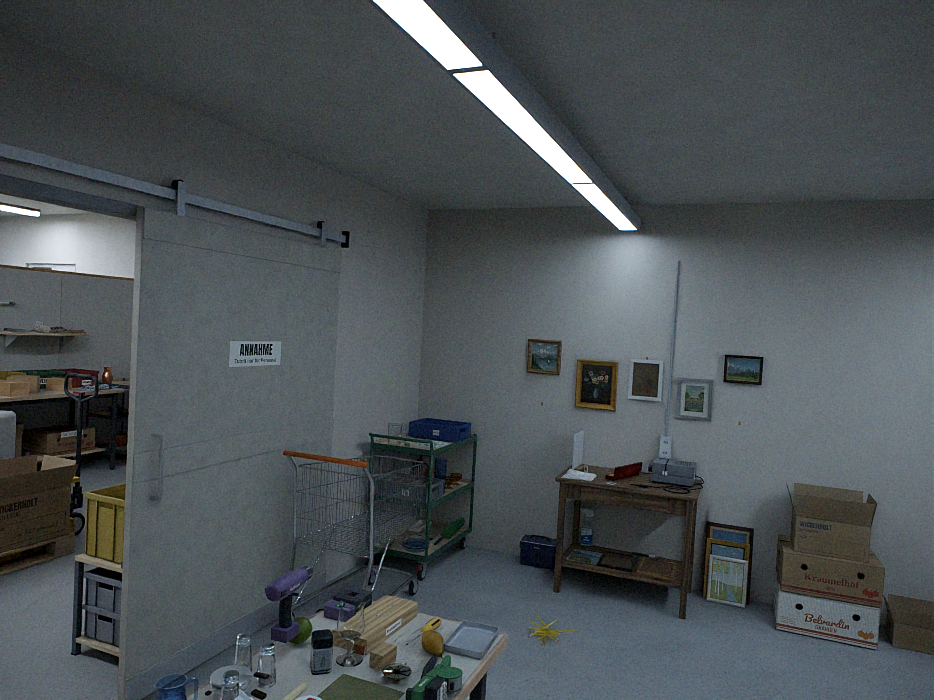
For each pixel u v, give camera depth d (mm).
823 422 4320
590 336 4915
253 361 3487
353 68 2486
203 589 3258
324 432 4116
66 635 3504
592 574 4818
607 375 4847
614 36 2101
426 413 5452
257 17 2105
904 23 1916
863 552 3899
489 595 4336
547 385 5047
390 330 4974
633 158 3525
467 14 1717
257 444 3546
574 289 4960
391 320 4978
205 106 3040
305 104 2934
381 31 2157
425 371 5453
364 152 3707
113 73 2678
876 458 4205
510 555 5128
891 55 2128
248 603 3572
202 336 3148
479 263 5258
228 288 3286
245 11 2068
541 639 3746
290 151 3774
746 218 4492
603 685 3299
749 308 4489
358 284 4524
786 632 4023
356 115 3050
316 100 2872
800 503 4009
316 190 4022
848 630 3893
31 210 8269
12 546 4289
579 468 4668
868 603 3861
